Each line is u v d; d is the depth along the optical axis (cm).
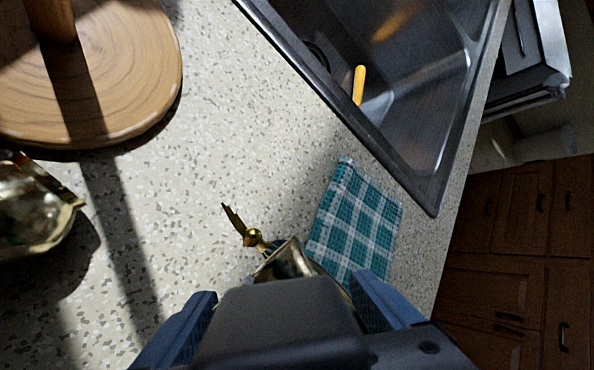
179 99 23.5
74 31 18.1
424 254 40.8
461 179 50.0
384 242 35.0
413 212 40.5
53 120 17.6
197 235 23.0
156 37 21.8
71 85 18.3
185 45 24.4
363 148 36.1
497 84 129.1
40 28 16.8
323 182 31.5
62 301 17.8
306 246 28.5
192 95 24.2
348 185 32.2
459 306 146.2
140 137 21.5
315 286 5.7
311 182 30.5
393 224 36.4
